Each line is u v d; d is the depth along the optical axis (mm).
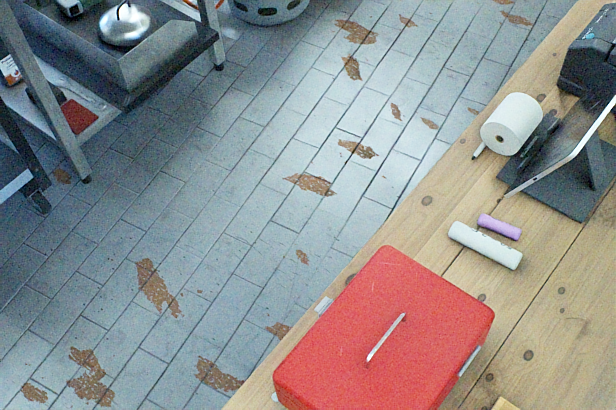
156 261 1973
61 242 2026
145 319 1872
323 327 902
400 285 931
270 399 943
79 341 1845
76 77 2098
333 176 2113
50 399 1758
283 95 2313
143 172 2157
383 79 2333
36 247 2019
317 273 1927
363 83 2327
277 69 2384
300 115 2260
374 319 905
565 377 941
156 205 2084
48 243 2025
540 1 2515
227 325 1851
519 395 930
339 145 2181
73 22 2223
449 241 1070
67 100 2083
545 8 2493
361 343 887
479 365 956
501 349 968
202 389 1755
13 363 1818
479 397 931
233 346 1816
